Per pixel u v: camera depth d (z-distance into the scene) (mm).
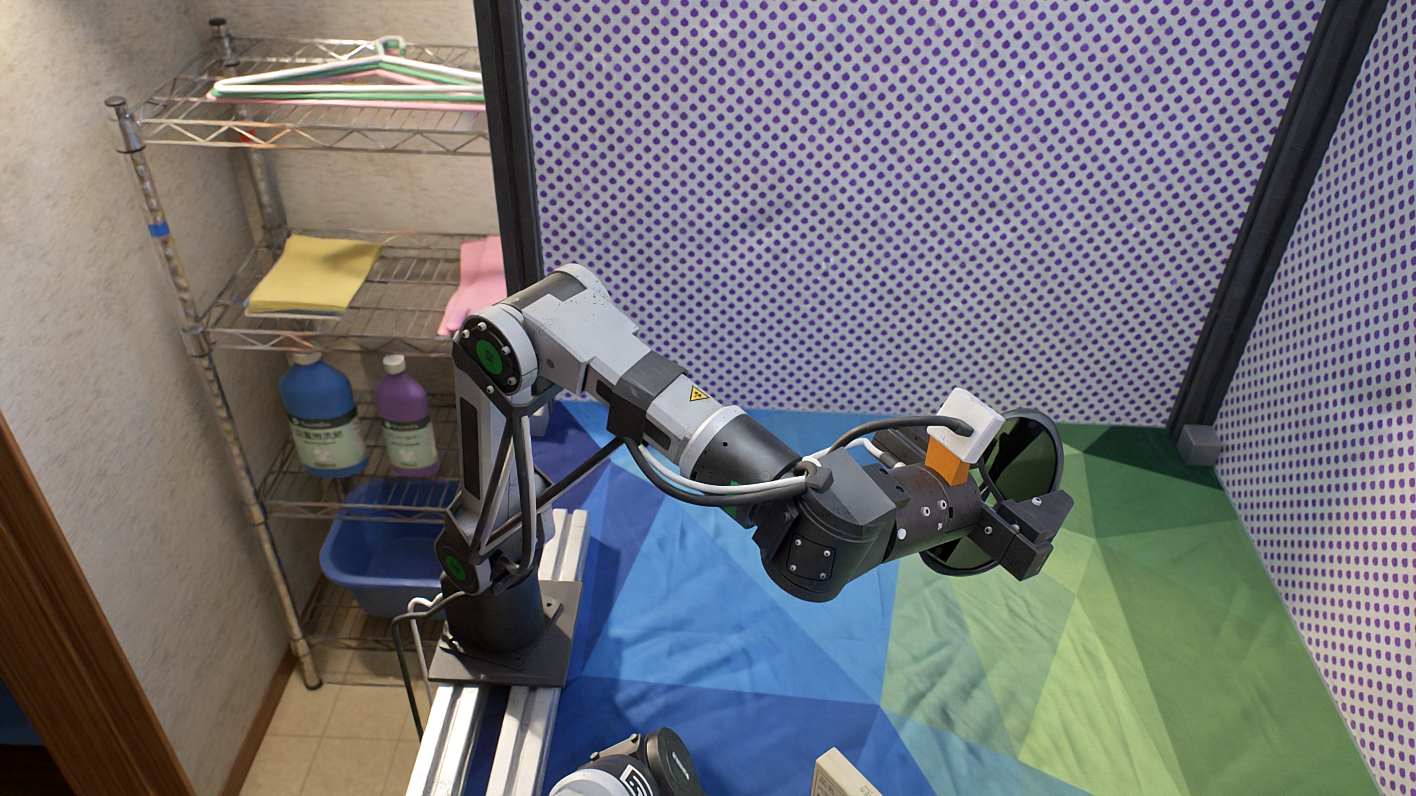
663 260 1246
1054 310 1268
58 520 1364
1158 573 1160
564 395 1379
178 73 1495
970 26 1063
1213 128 1119
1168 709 1017
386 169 1792
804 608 1107
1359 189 1029
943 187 1174
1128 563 1171
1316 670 1059
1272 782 956
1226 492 1270
